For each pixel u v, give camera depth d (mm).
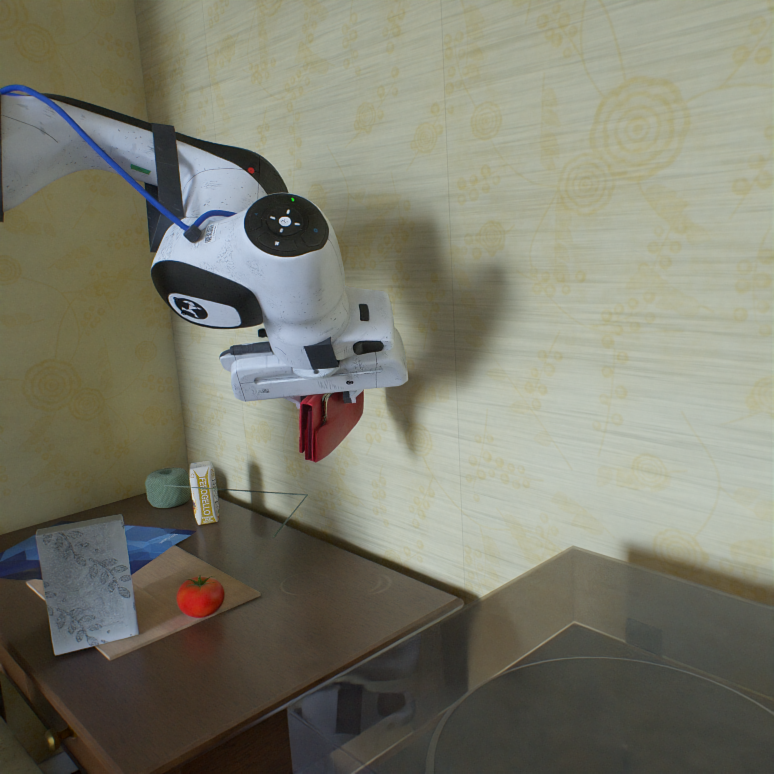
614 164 747
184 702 783
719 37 653
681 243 711
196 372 1472
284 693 788
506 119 831
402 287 1001
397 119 953
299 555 1129
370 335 747
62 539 861
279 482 1318
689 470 746
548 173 804
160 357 1502
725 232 679
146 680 827
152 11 1348
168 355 1513
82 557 873
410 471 1056
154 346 1491
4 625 969
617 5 715
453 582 1032
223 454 1451
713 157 675
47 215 1326
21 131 633
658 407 759
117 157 707
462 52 859
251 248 623
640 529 800
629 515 807
